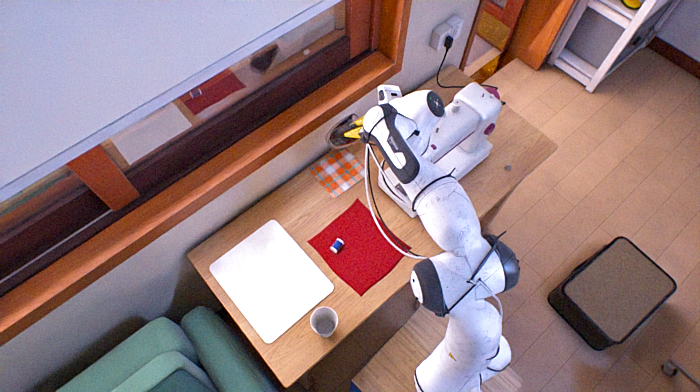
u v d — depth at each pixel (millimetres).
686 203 2419
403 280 1457
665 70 2857
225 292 1443
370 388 1410
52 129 815
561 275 2239
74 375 1594
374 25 1491
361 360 2060
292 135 1447
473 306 895
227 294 1440
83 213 1272
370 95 1637
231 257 1494
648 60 2897
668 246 2306
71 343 1439
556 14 2517
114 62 807
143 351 1370
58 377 1529
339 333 1381
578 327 2079
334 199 1595
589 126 2658
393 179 1546
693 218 2378
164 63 880
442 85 1834
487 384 1413
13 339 1230
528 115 2698
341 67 1552
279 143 1428
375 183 1624
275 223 1550
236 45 973
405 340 1477
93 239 1275
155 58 859
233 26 932
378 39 1566
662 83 2808
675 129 2645
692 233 2338
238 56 992
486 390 1405
